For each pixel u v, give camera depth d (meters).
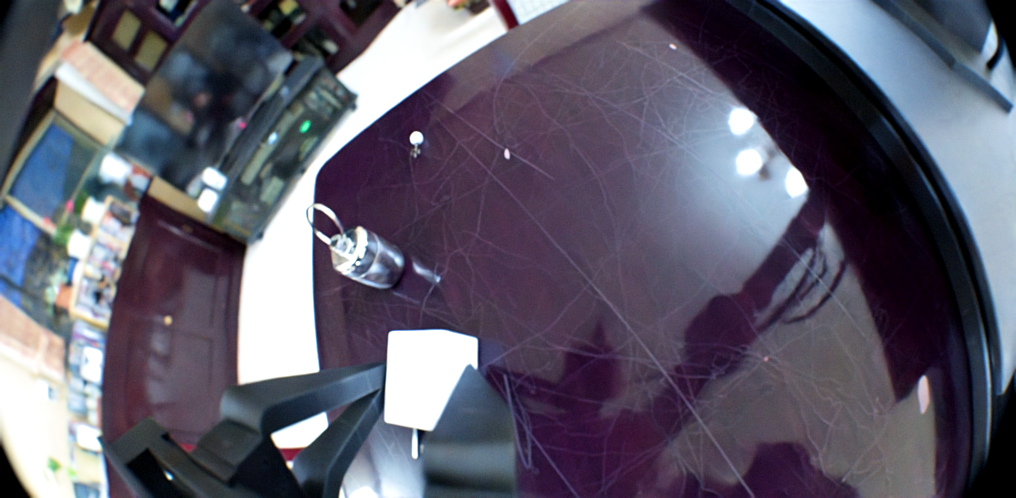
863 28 0.062
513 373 0.127
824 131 0.101
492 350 0.135
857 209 0.083
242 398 0.062
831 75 0.099
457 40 1.435
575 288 0.131
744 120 0.125
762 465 0.070
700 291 0.108
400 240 0.185
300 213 1.392
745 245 0.106
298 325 1.074
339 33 1.761
